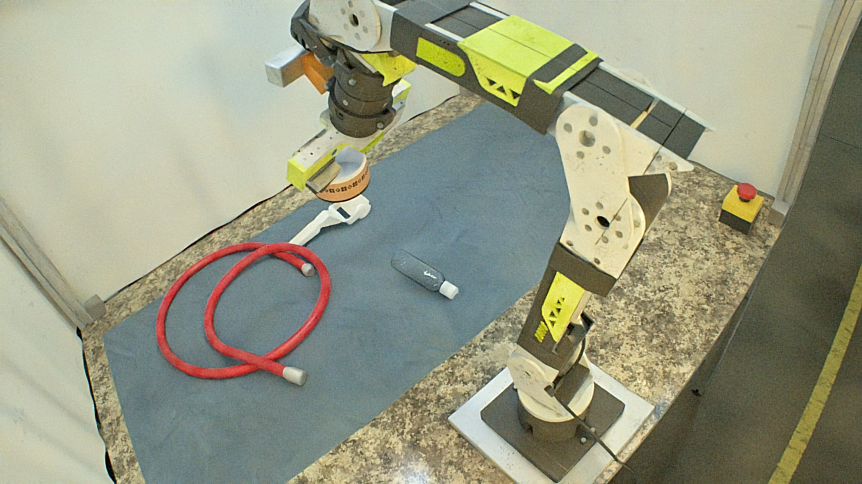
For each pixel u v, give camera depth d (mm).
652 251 818
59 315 858
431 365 725
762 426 1154
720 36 776
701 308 705
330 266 934
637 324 710
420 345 757
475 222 959
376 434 652
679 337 675
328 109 499
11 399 501
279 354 772
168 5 807
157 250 1018
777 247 1644
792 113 735
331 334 804
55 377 661
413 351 751
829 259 1534
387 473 604
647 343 681
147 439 685
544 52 305
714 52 808
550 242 880
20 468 438
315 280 911
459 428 621
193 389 754
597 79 296
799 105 713
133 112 860
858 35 3136
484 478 577
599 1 953
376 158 1211
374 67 406
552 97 279
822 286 1453
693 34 818
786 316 1406
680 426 1234
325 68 475
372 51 376
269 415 698
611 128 264
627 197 285
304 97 1100
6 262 698
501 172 1073
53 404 592
